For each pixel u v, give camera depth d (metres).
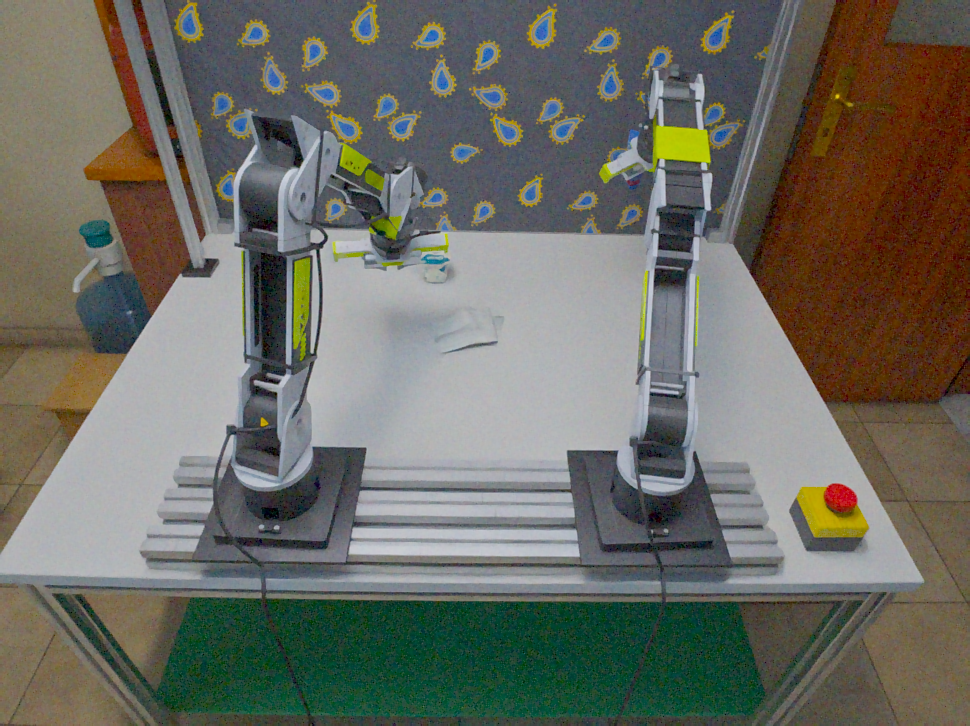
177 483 0.910
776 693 1.117
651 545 0.736
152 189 1.490
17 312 2.266
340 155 0.717
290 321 0.702
